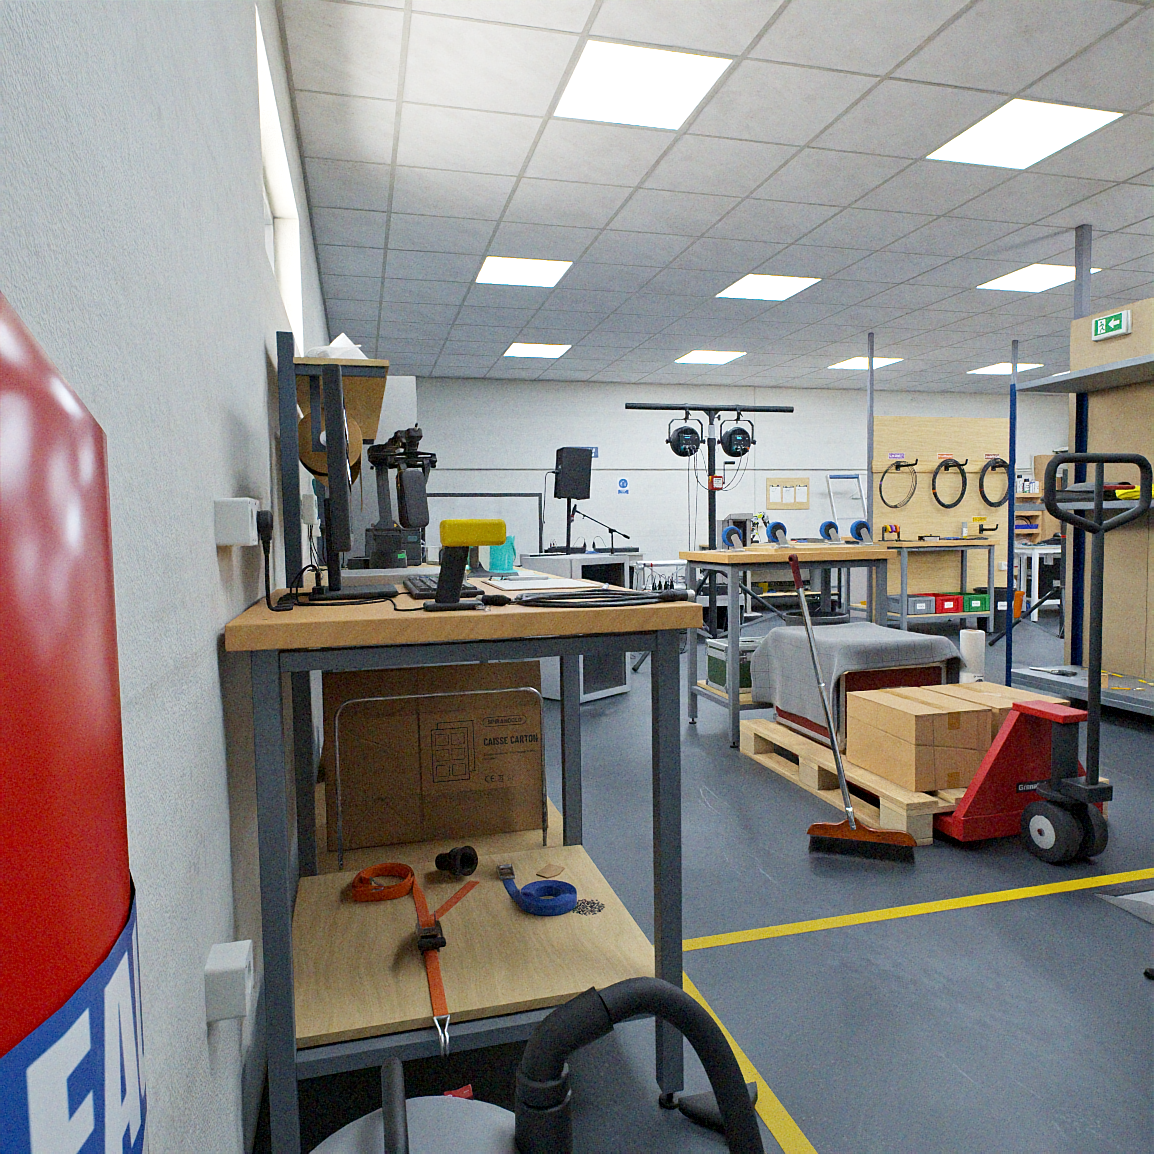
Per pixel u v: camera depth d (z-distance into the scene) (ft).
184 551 3.333
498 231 15.764
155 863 2.721
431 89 10.642
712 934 6.919
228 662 4.323
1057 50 9.997
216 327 4.302
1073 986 6.059
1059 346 27.102
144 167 2.889
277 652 4.145
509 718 7.984
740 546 13.291
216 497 4.128
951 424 25.496
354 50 9.750
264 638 4.031
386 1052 4.415
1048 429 37.881
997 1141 4.559
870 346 24.626
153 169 3.023
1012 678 15.672
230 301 4.829
